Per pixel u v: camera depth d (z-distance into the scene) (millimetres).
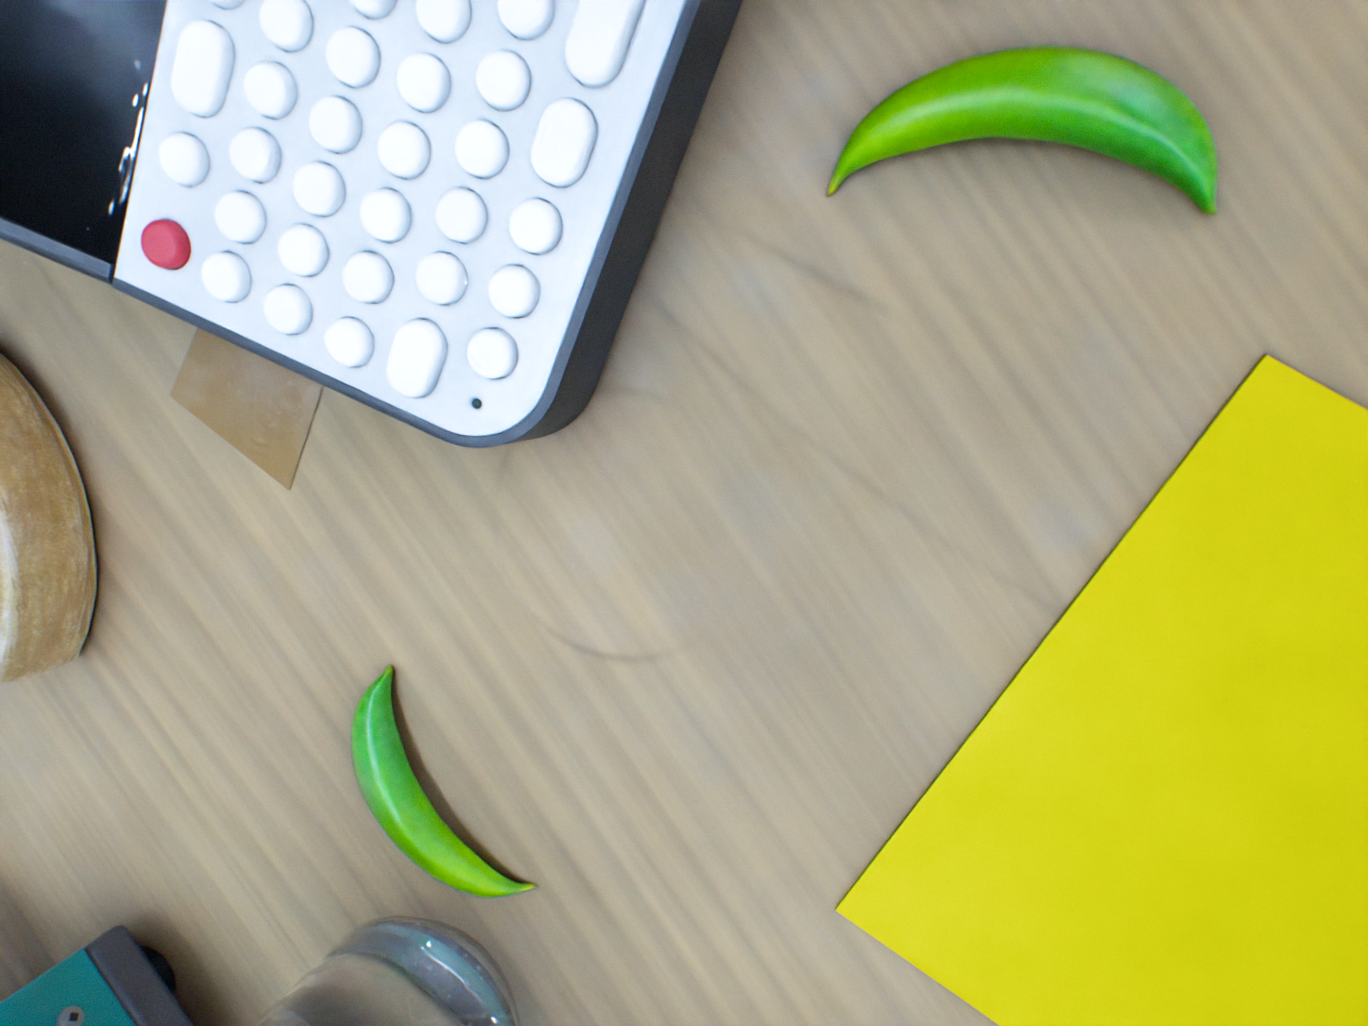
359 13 167
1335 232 155
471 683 227
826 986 214
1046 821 189
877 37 170
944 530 185
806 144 178
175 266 185
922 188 173
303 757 248
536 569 215
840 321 182
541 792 227
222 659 250
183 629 252
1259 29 152
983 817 193
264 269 183
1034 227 169
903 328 179
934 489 183
